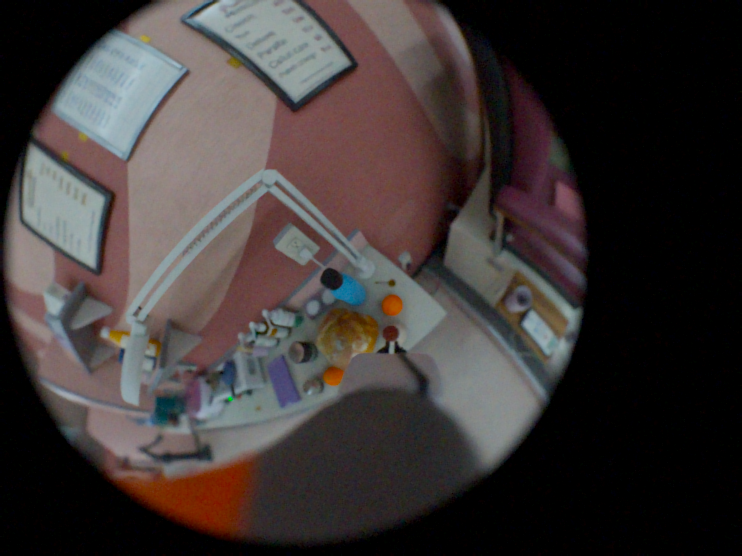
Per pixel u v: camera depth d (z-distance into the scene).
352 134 0.306
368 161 0.364
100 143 0.112
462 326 0.632
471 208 0.452
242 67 0.155
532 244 0.155
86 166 0.119
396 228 0.583
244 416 0.504
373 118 0.290
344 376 0.116
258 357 0.641
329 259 0.510
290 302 0.568
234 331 0.589
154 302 0.195
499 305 0.260
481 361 0.434
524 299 0.172
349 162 0.351
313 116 0.258
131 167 0.181
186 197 0.268
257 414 0.474
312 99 0.233
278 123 0.249
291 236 0.382
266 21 0.090
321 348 0.404
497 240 0.266
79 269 0.198
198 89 0.156
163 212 0.262
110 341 0.363
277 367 0.531
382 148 0.351
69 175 0.095
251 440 1.118
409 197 0.506
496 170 0.184
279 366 0.528
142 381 0.352
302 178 0.339
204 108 0.183
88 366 0.223
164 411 0.685
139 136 0.154
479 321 0.528
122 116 0.112
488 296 0.482
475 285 0.571
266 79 0.175
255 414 0.479
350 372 0.120
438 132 0.361
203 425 0.637
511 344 0.293
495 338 0.404
